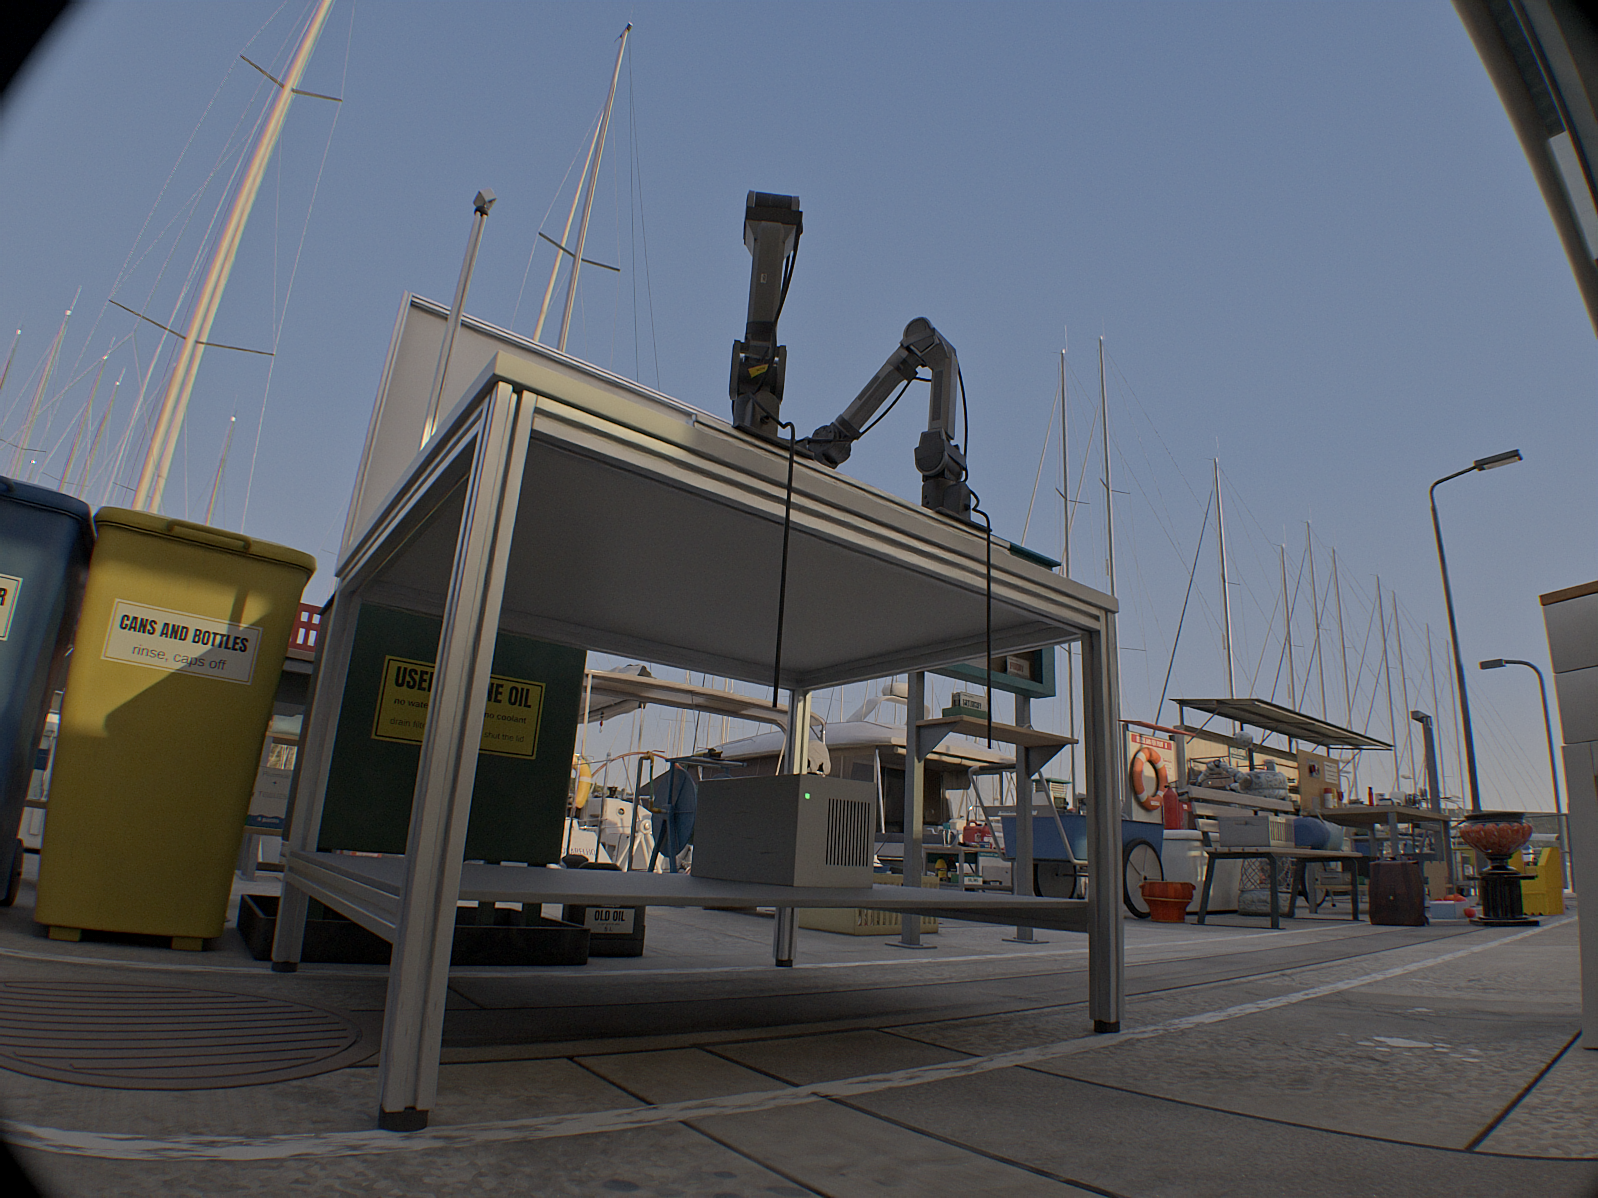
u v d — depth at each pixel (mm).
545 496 1306
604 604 1873
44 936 1477
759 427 1231
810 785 1709
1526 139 2502
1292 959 2836
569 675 2249
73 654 1563
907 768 3182
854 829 1761
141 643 1633
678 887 1312
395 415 1918
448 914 835
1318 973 2419
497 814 2061
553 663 2227
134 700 1611
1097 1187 736
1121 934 1558
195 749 1673
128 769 1586
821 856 1694
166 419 10616
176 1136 650
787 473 1225
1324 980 2252
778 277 1283
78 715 1541
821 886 1680
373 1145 718
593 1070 1087
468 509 957
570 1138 807
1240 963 2715
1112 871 1574
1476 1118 885
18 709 1484
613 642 2119
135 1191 524
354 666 1914
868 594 1704
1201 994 2006
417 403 1956
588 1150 778
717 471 1157
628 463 1071
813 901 1184
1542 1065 1106
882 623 1907
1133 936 3850
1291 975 2380
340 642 1716
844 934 3353
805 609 1830
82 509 1592
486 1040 1186
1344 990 2046
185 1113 715
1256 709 10733
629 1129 853
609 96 16997
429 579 1758
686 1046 1258
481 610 926
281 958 1524
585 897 978
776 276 1279
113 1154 575
